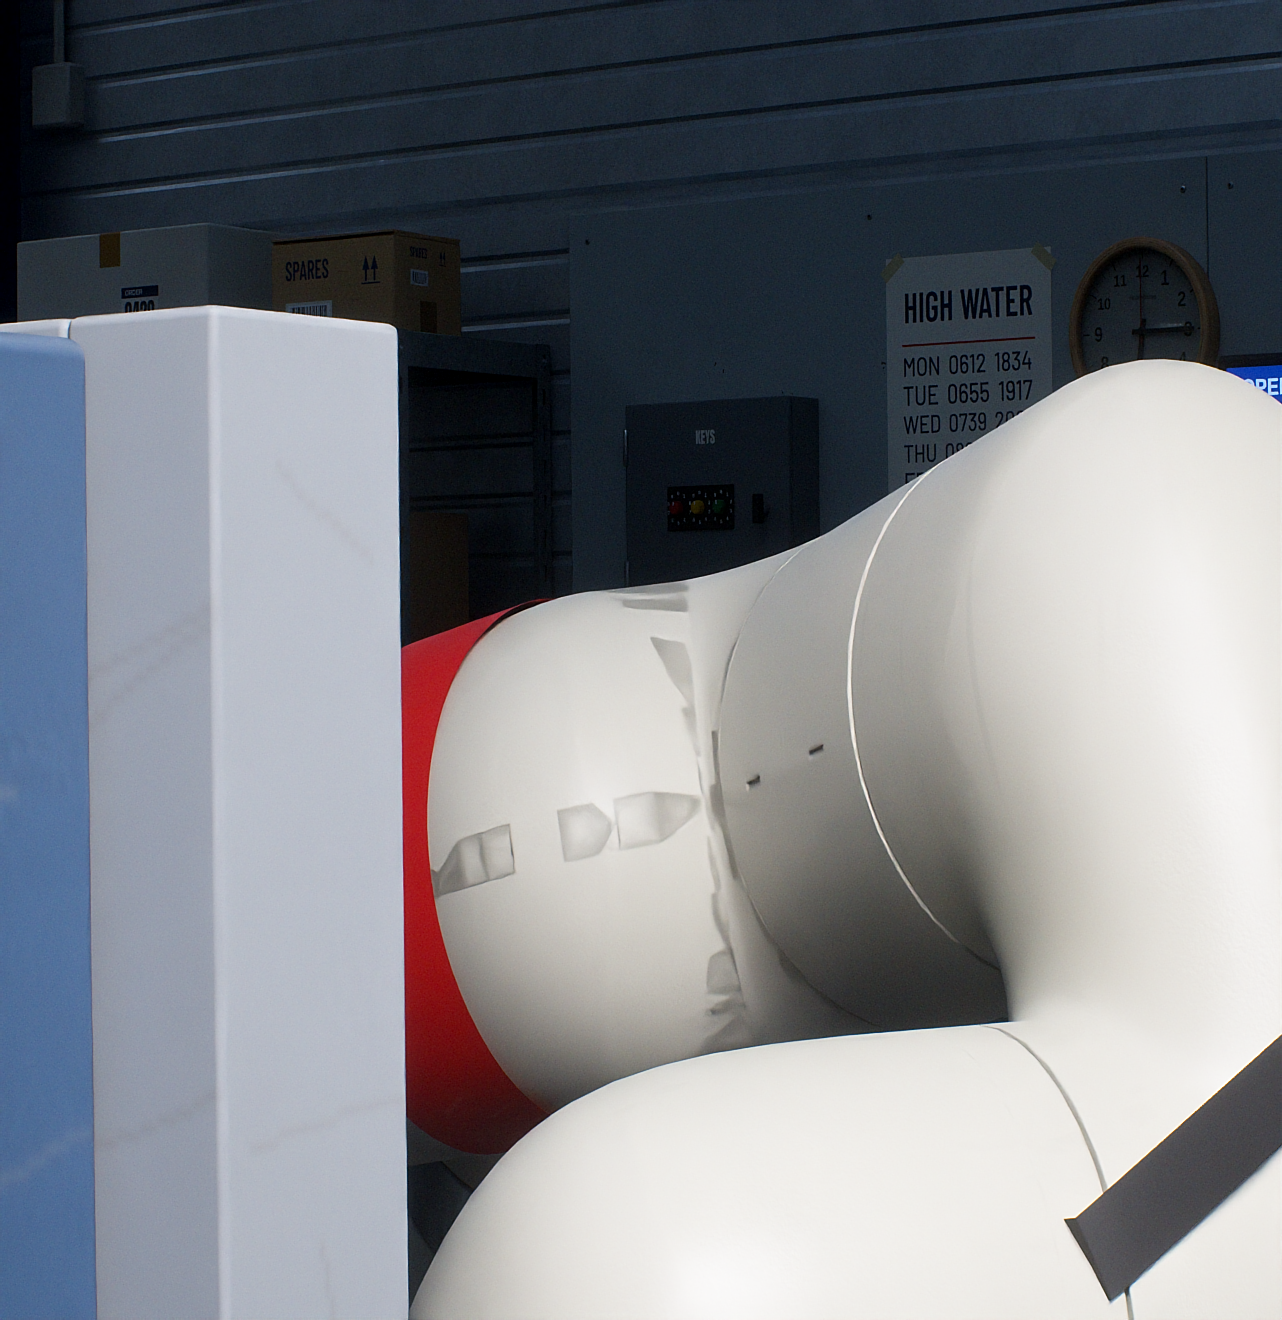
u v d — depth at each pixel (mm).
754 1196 457
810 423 5501
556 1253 457
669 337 5683
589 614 621
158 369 330
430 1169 743
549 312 5843
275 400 334
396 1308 350
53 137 6477
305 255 5711
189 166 6286
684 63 5691
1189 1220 477
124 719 333
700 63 5673
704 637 616
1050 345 5293
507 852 597
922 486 562
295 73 6146
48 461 328
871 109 5490
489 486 5913
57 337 332
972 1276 462
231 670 328
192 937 329
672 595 631
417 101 5995
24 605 325
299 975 337
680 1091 473
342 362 343
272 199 6177
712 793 601
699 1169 459
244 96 6212
